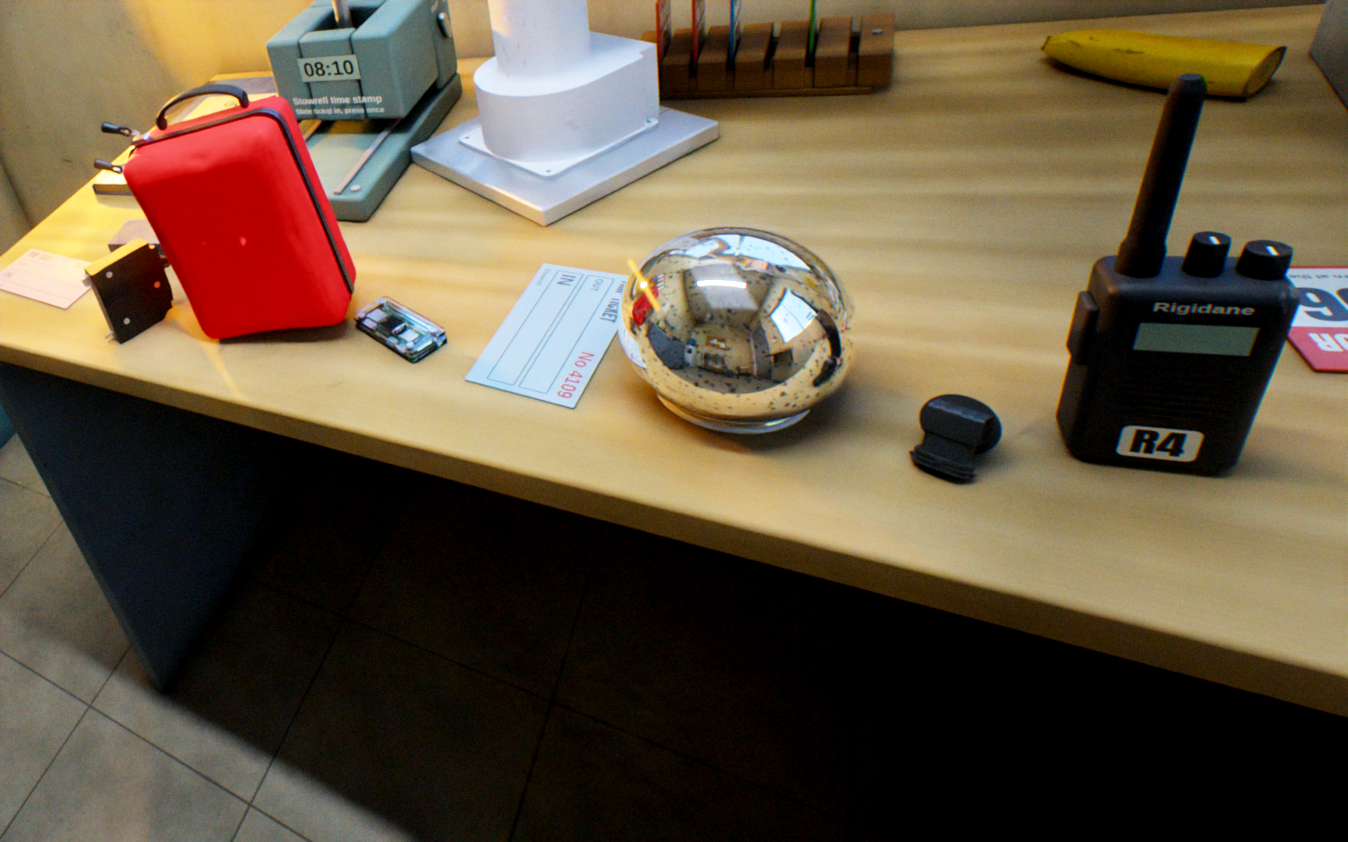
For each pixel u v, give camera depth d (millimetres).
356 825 1053
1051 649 978
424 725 1127
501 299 670
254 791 1125
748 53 793
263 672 1263
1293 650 338
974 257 555
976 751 923
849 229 613
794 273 458
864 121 714
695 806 960
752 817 936
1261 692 349
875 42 739
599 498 502
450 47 963
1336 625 340
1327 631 339
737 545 463
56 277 936
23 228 1929
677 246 501
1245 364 368
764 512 455
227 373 701
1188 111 339
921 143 667
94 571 1160
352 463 1551
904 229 596
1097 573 382
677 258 493
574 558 1258
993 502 422
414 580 1311
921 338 516
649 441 515
